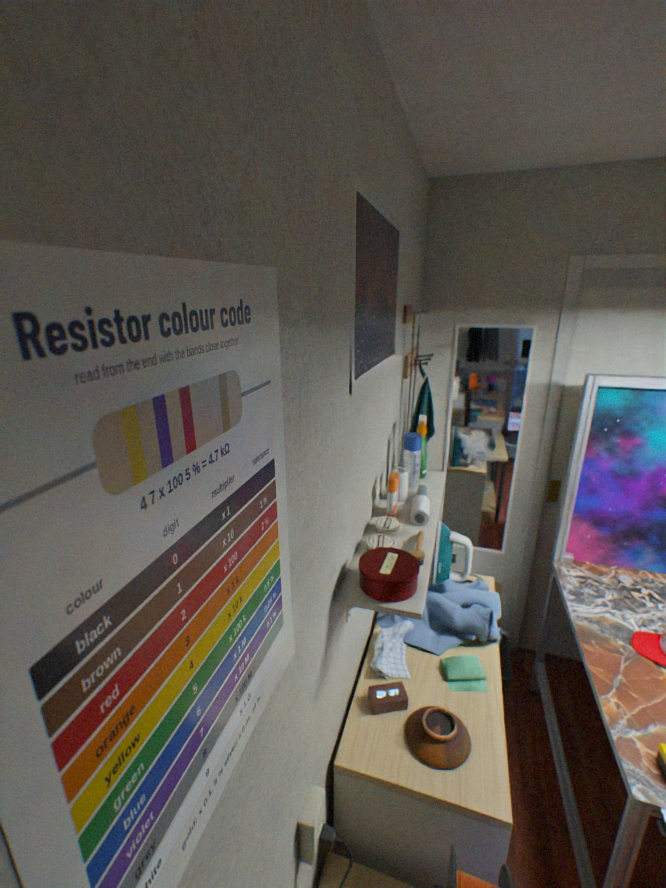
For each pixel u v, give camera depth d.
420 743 1.068
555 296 1.872
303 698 0.804
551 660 2.398
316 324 0.679
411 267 1.629
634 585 1.790
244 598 0.523
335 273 0.746
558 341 1.912
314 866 1.021
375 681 1.273
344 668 1.139
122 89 0.280
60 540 0.266
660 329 1.809
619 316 1.839
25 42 0.221
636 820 1.072
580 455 1.779
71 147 0.249
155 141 0.311
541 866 1.548
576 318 1.890
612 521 1.861
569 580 1.824
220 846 0.526
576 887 1.499
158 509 0.353
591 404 1.708
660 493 1.771
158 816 0.393
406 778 1.015
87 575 0.289
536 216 1.804
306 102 0.560
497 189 1.817
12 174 0.220
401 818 1.033
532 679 2.172
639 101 1.169
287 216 0.538
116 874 0.347
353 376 0.920
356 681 1.334
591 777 1.824
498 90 1.088
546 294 1.881
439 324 2.055
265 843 0.679
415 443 1.421
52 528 0.259
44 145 0.234
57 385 0.254
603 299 1.838
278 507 0.598
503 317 1.961
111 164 0.277
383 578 0.921
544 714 2.091
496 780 1.011
